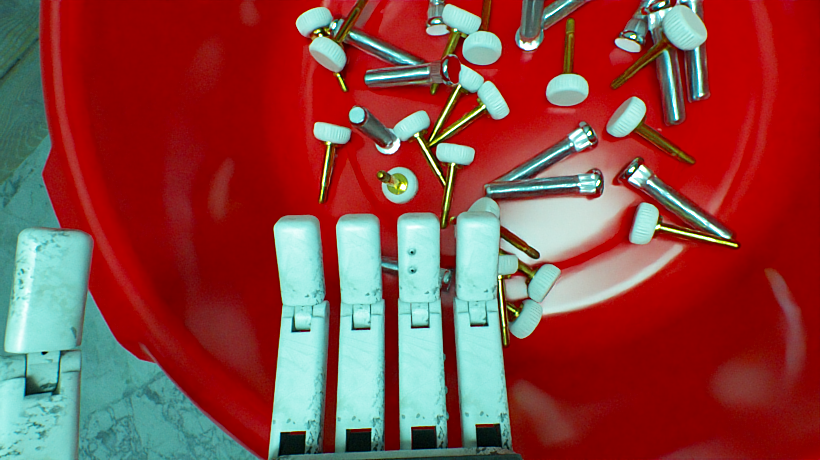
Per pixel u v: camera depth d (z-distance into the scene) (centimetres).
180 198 22.0
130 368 33.6
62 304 11.2
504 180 27.5
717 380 18.9
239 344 19.1
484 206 25.6
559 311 28.0
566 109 28.2
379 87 29.6
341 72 30.2
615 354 24.6
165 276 18.9
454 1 29.7
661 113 27.2
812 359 17.0
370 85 29.6
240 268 22.9
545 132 28.4
